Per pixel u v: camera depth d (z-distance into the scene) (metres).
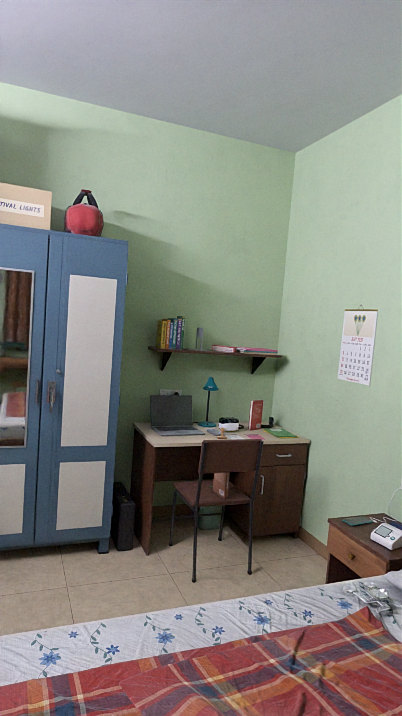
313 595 1.731
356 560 2.307
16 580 2.623
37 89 2.976
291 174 3.714
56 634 1.414
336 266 3.174
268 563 3.032
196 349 3.466
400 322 2.627
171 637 1.441
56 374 2.740
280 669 1.330
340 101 2.828
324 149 3.355
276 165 3.658
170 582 2.723
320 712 1.189
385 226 2.765
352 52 2.328
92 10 2.162
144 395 3.473
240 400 3.767
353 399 2.961
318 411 3.293
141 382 3.453
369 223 2.892
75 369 2.774
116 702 1.178
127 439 3.462
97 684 1.228
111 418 2.887
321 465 3.237
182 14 2.140
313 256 3.426
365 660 1.395
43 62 2.647
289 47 2.327
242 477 3.401
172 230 3.414
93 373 2.815
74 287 2.722
